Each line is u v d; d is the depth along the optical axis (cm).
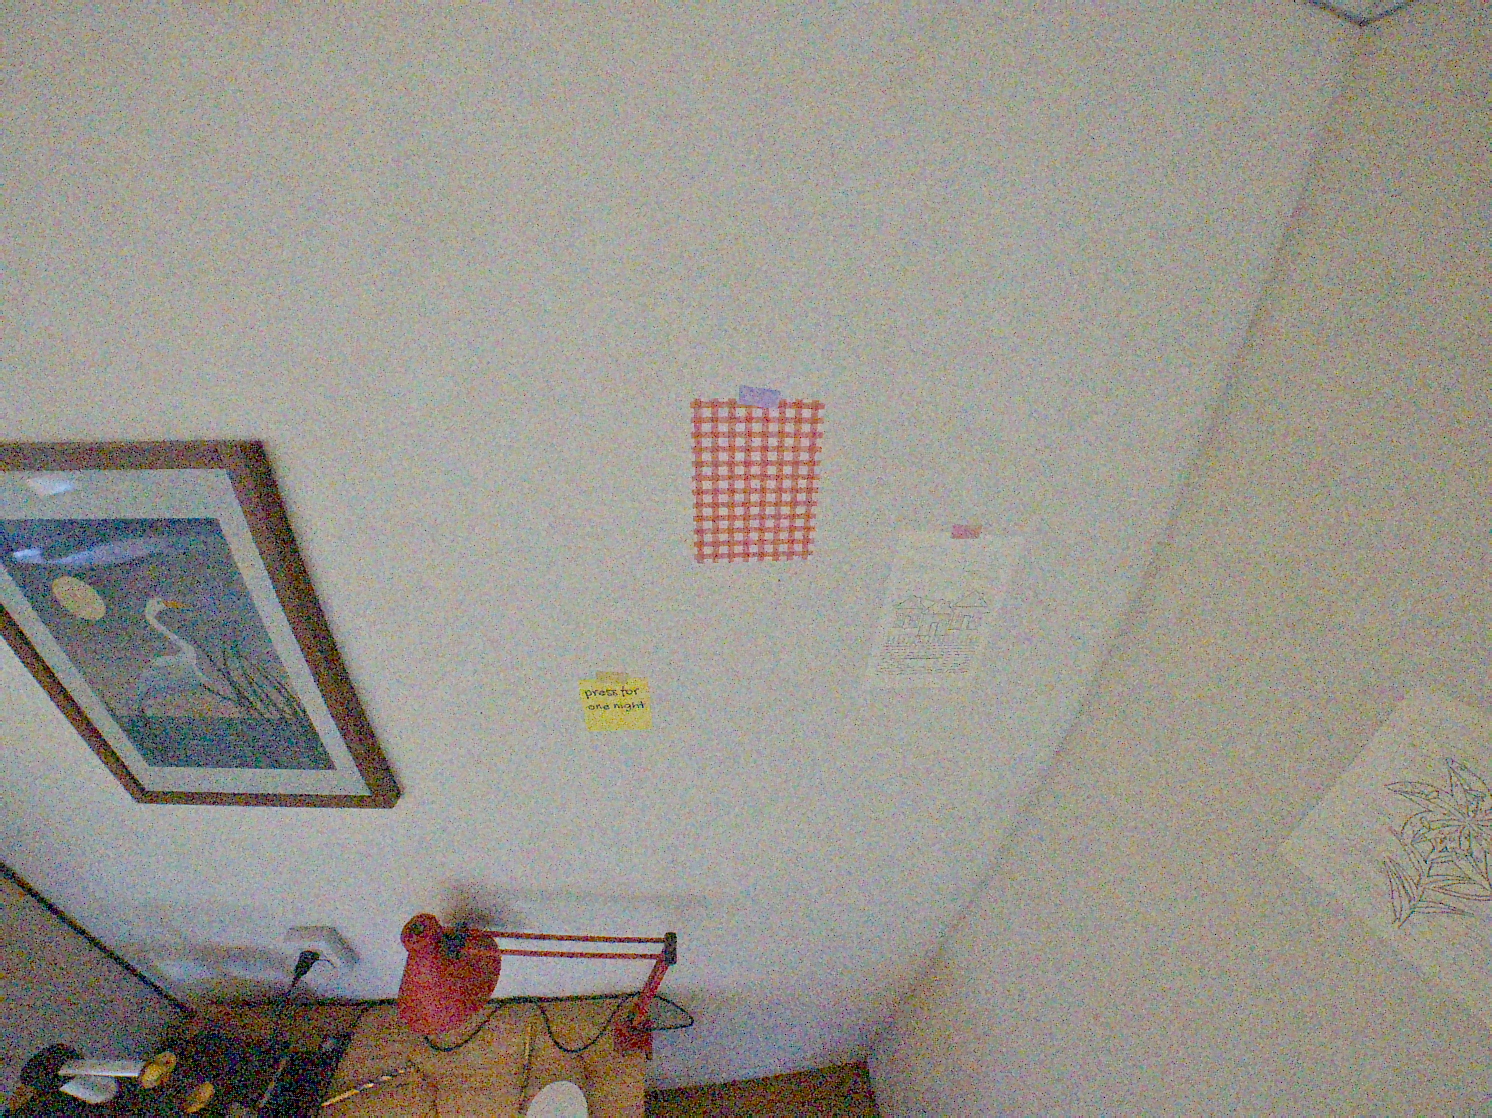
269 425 33.5
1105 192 33.1
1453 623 26.8
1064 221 33.9
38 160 23.7
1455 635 26.7
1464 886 25.4
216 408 32.3
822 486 42.2
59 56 21.8
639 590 44.7
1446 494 27.1
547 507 39.9
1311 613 35.3
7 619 35.0
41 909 55.4
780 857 67.9
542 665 47.2
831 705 54.5
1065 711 61.3
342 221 28.4
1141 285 36.7
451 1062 71.4
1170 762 47.9
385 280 30.4
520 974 77.8
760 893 72.2
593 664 47.9
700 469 40.1
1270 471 38.4
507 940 71.6
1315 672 34.9
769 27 26.6
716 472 40.4
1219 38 28.6
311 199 27.5
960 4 26.8
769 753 56.9
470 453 36.9
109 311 28.2
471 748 51.2
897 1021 110.6
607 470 39.2
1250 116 31.2
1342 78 30.3
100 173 24.7
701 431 38.6
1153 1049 46.3
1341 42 29.1
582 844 61.2
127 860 54.2
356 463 35.9
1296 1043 33.6
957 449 42.0
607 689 49.4
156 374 30.5
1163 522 48.8
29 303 27.0
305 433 34.2
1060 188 32.7
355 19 23.6
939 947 93.2
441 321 32.2
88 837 51.4
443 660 45.5
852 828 66.7
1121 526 48.3
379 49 24.5
